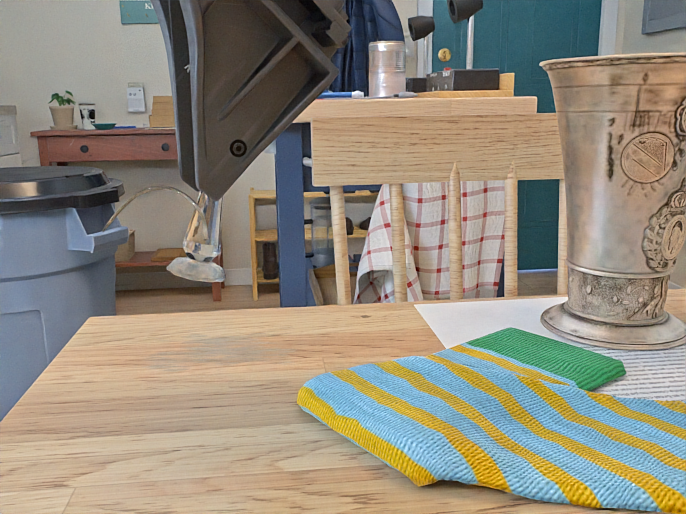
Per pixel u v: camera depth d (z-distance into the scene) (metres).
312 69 0.295
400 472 0.274
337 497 0.257
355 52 2.952
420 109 1.146
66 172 1.685
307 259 1.953
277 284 3.328
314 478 0.270
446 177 0.718
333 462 0.282
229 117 0.287
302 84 0.297
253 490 0.263
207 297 3.121
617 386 0.352
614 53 3.261
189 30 0.269
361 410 0.290
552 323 0.440
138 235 3.222
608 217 0.402
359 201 3.304
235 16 0.277
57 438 0.307
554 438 0.282
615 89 0.373
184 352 0.410
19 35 2.963
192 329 0.454
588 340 0.413
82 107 2.918
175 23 0.304
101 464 0.284
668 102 0.369
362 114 1.137
